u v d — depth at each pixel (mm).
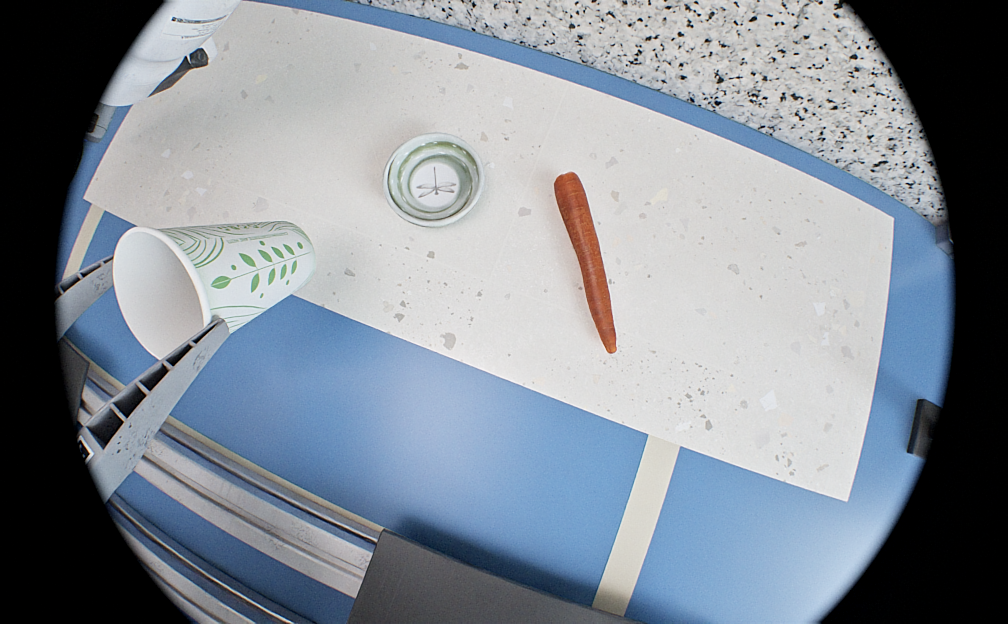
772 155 397
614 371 351
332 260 369
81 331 354
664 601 313
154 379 164
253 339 355
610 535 325
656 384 349
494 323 359
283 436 339
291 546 285
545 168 389
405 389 348
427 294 364
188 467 294
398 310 361
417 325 358
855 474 333
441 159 380
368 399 346
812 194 388
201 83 411
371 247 372
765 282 368
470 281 366
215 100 406
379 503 329
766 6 274
